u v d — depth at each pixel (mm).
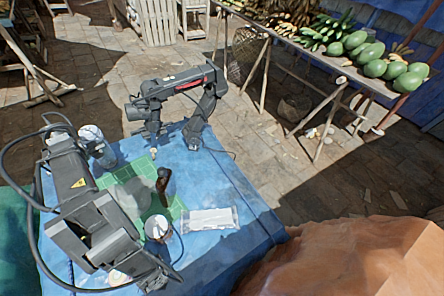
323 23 1623
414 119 2521
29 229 293
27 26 2724
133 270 386
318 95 2812
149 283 485
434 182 1926
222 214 720
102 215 296
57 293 536
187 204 738
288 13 1722
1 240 652
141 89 584
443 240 311
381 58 1594
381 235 355
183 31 3685
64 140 415
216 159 879
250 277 708
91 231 295
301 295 297
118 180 776
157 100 588
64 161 363
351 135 2282
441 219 1444
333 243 431
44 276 558
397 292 258
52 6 3746
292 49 3649
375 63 1253
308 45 1559
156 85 570
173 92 602
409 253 293
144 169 821
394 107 1921
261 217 731
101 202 275
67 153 380
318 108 1660
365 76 1344
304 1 1525
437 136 2355
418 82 1134
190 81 588
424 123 2451
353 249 352
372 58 1333
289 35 1681
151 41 3300
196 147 892
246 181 829
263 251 684
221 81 653
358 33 1377
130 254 332
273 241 674
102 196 277
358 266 302
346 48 1450
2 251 636
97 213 289
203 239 661
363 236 362
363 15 2604
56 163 360
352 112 2094
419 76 1141
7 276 609
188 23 3900
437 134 2348
